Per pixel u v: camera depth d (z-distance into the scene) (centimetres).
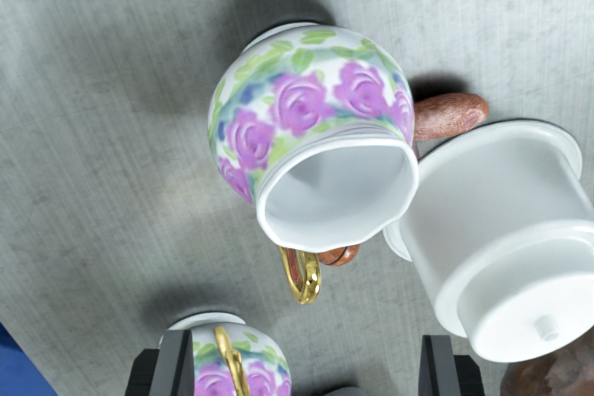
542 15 41.4
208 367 47.6
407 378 62.7
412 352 60.3
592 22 42.5
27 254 44.4
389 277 53.3
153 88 38.9
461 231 44.4
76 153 40.4
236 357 46.0
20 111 38.0
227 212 45.8
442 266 44.9
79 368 52.3
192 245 46.9
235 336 48.8
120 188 42.7
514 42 42.2
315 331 55.5
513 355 46.8
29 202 41.9
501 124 45.8
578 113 47.0
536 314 44.3
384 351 59.3
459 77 42.9
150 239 45.8
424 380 24.8
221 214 45.8
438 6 39.5
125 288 48.1
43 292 46.7
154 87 38.9
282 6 37.5
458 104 42.4
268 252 48.9
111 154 41.0
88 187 42.1
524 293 42.6
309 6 37.8
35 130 38.9
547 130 47.1
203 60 38.5
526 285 42.5
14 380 79.5
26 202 41.8
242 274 49.7
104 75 37.7
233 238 47.3
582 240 44.5
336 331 56.1
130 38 36.7
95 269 46.4
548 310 44.3
